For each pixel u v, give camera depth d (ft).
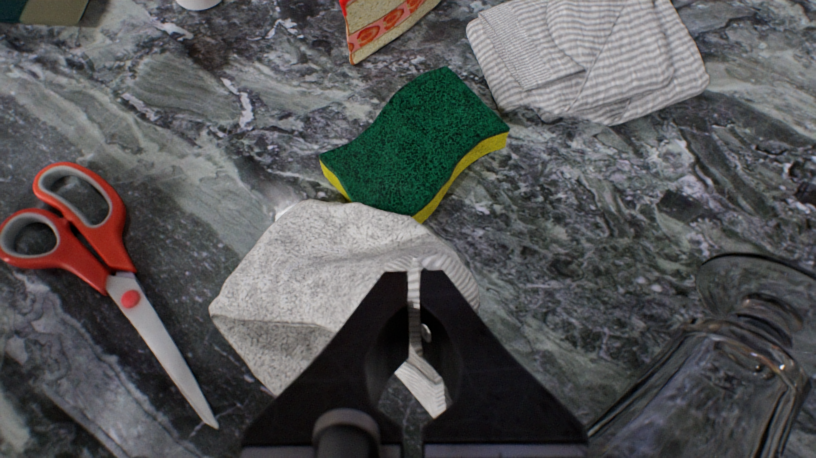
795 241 1.063
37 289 1.102
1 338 1.064
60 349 1.049
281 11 1.375
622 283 1.047
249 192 1.168
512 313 1.034
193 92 1.285
